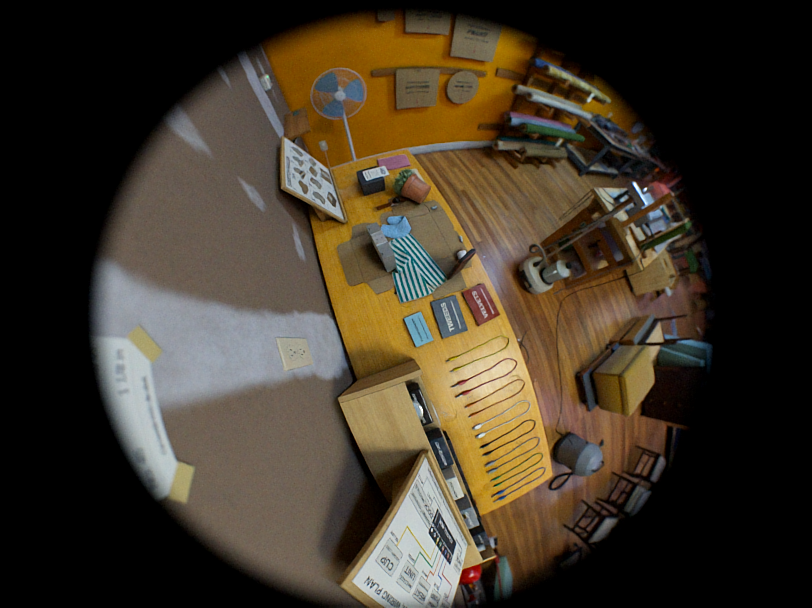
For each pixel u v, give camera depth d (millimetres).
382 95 1034
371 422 389
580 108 974
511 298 1511
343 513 222
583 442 1011
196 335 144
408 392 413
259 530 87
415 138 1621
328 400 407
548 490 1134
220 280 204
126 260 65
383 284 692
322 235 738
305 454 238
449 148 1858
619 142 1088
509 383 622
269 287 337
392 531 180
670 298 1542
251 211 321
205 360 146
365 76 814
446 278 687
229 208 243
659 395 959
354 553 163
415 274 681
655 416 967
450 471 439
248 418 174
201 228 174
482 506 519
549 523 1015
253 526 86
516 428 590
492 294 689
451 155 1856
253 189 338
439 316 663
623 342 1229
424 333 647
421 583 129
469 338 658
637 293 1424
